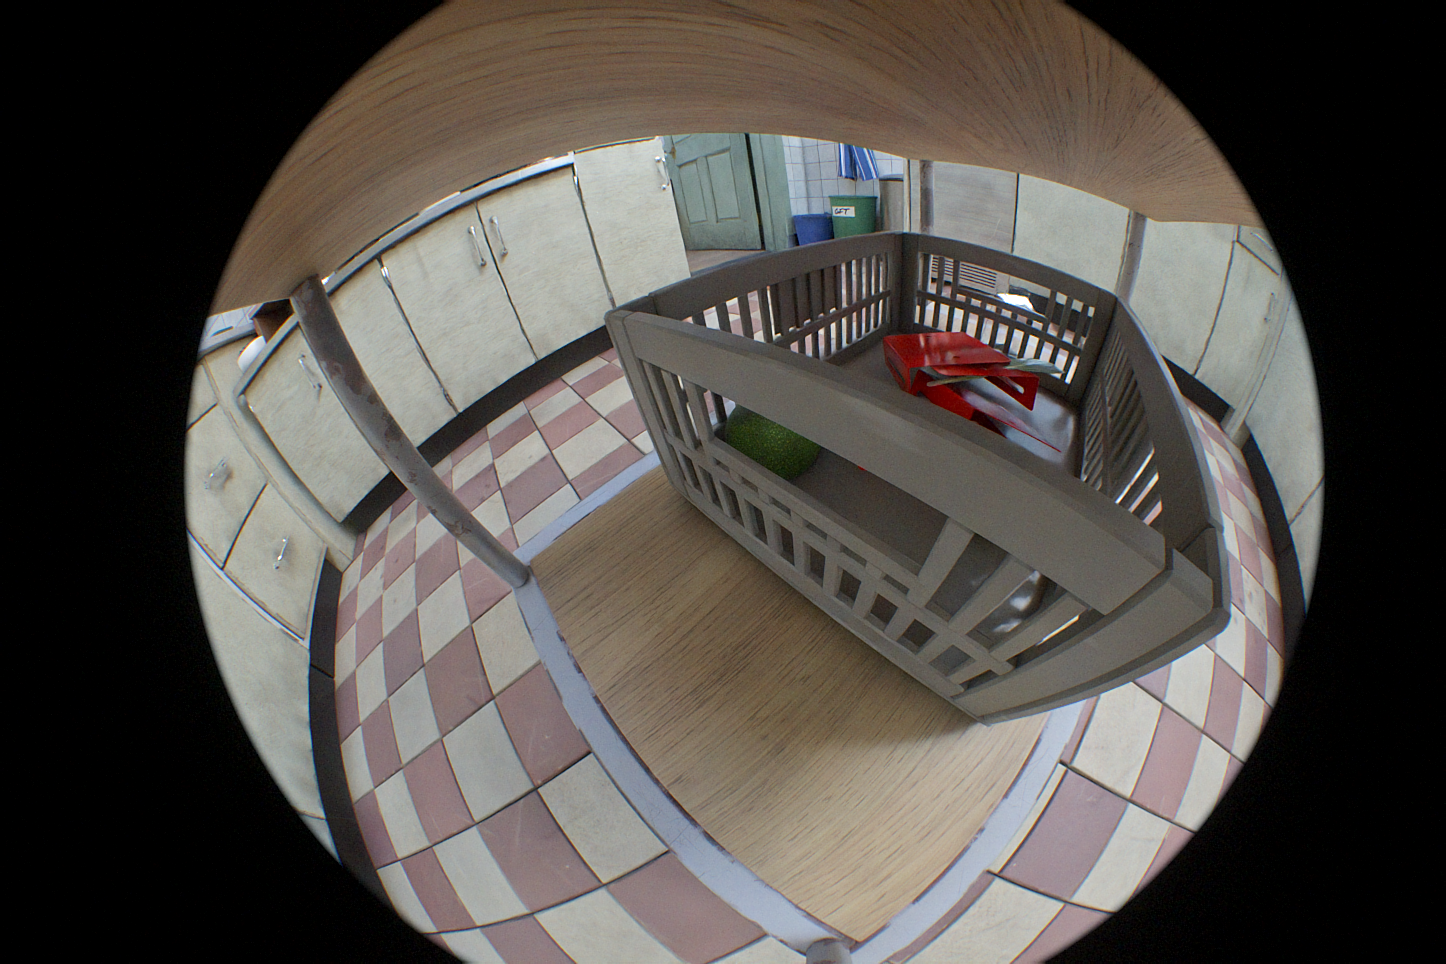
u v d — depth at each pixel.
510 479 0.674
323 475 0.438
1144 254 0.444
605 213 0.777
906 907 0.064
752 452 0.216
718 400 0.282
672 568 0.249
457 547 0.552
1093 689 0.059
